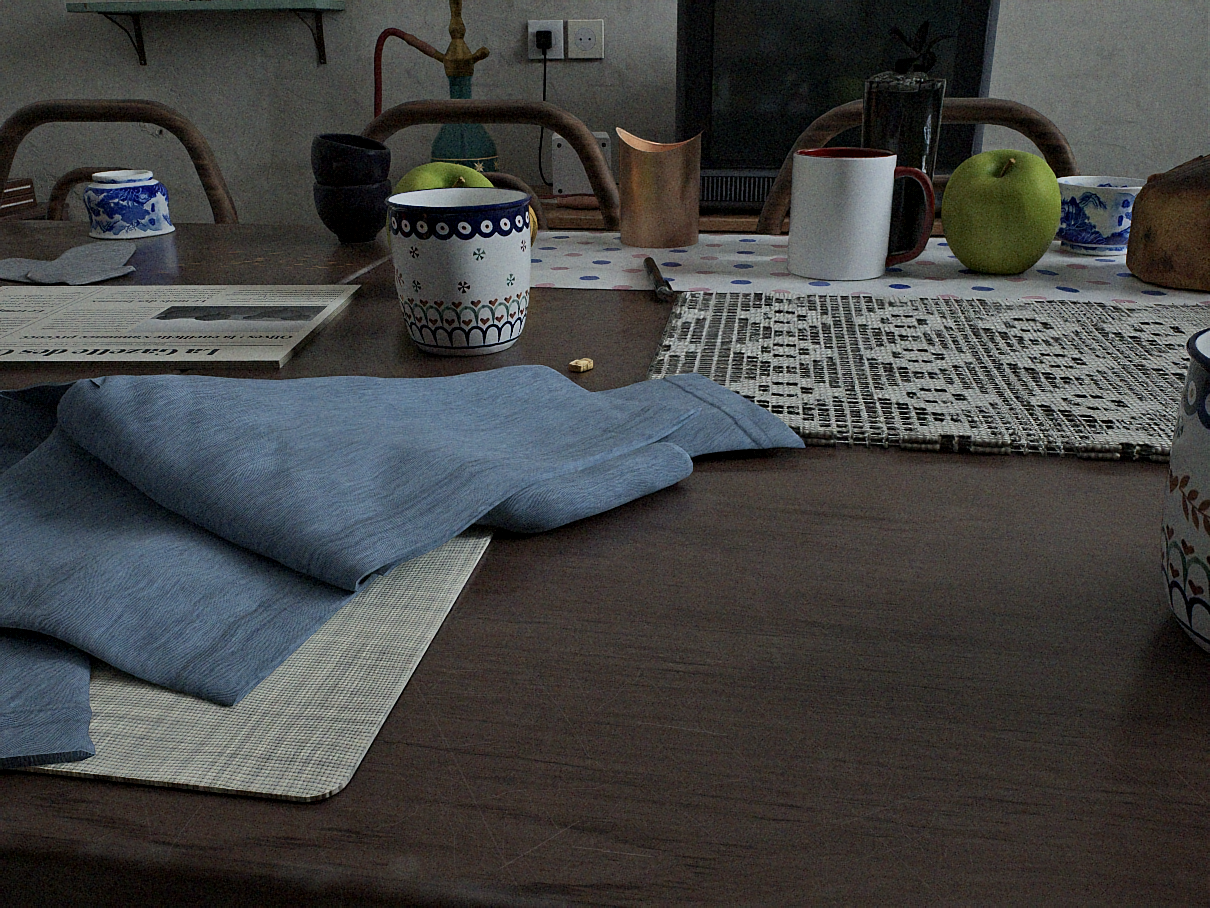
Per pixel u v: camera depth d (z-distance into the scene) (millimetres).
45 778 275
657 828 255
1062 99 2285
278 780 270
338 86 2535
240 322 708
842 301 770
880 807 262
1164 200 777
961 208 820
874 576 374
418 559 385
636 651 330
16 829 258
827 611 352
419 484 393
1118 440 479
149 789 271
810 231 825
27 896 259
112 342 663
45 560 359
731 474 464
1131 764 276
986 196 802
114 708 300
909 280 829
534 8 2394
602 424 492
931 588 366
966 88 1871
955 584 368
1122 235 893
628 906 233
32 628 321
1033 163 803
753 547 397
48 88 2659
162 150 2671
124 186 1041
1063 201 915
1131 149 2299
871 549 394
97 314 733
